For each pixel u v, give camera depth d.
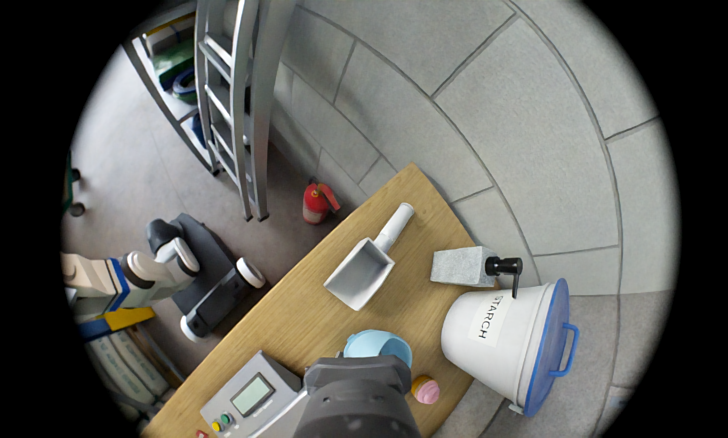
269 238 1.017
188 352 0.625
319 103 0.534
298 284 0.265
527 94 0.178
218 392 0.151
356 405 0.073
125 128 0.519
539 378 0.135
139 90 0.550
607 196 0.152
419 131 0.390
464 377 0.360
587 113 0.118
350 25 0.255
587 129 0.132
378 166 0.588
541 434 0.118
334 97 0.473
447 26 0.172
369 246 0.292
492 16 0.117
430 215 0.398
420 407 0.295
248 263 0.886
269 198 1.057
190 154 0.845
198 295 0.647
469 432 0.240
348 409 0.069
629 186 0.105
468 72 0.220
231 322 0.813
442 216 0.414
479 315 0.283
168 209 0.739
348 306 0.289
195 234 0.697
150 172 0.679
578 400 0.114
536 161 0.242
